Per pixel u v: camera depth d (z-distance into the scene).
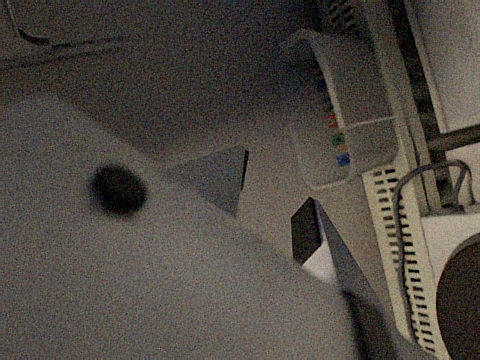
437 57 0.489
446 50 0.476
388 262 0.566
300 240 0.141
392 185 0.529
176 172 0.100
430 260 0.486
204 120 0.529
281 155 0.561
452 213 0.453
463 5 0.441
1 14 0.351
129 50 0.505
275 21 0.577
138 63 0.507
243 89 0.551
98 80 0.489
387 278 0.574
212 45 0.542
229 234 0.057
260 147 0.552
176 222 0.051
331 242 0.131
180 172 0.101
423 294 0.519
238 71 0.551
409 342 0.066
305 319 0.052
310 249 0.131
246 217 0.537
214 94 0.537
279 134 0.563
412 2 0.501
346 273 0.118
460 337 0.442
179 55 0.526
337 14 0.545
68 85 0.477
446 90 0.490
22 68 0.461
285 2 0.586
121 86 0.498
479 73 0.445
